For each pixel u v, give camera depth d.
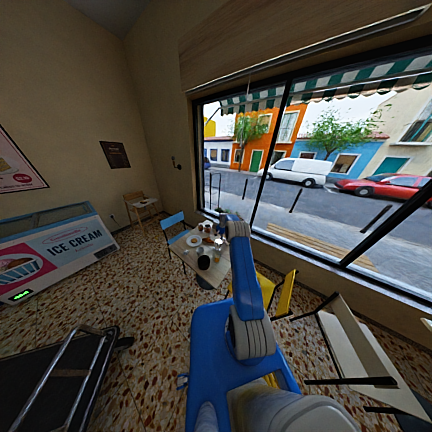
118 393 0.732
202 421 0.155
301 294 1.380
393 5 0.447
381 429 0.652
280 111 0.933
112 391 0.737
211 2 0.817
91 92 1.404
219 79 0.984
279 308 0.707
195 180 1.918
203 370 0.287
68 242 1.272
